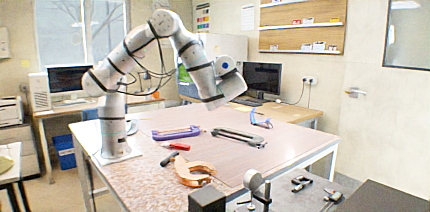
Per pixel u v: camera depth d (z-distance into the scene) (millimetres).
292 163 1150
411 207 598
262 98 2683
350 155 2051
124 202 831
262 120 1839
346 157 2084
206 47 2466
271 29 2643
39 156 2811
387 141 1782
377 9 1700
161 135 1421
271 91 2523
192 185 934
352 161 2042
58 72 2597
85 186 1823
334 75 2188
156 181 974
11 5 2325
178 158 1105
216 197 622
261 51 2758
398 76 1658
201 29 3655
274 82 2476
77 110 2377
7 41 2316
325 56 2227
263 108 2345
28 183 2351
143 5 3269
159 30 927
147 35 944
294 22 2408
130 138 1451
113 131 1132
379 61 1754
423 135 1565
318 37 2236
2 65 2393
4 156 1295
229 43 2647
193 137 1466
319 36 2226
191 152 1249
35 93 2230
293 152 1257
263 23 2715
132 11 3193
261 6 2657
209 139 1435
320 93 2325
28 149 2345
